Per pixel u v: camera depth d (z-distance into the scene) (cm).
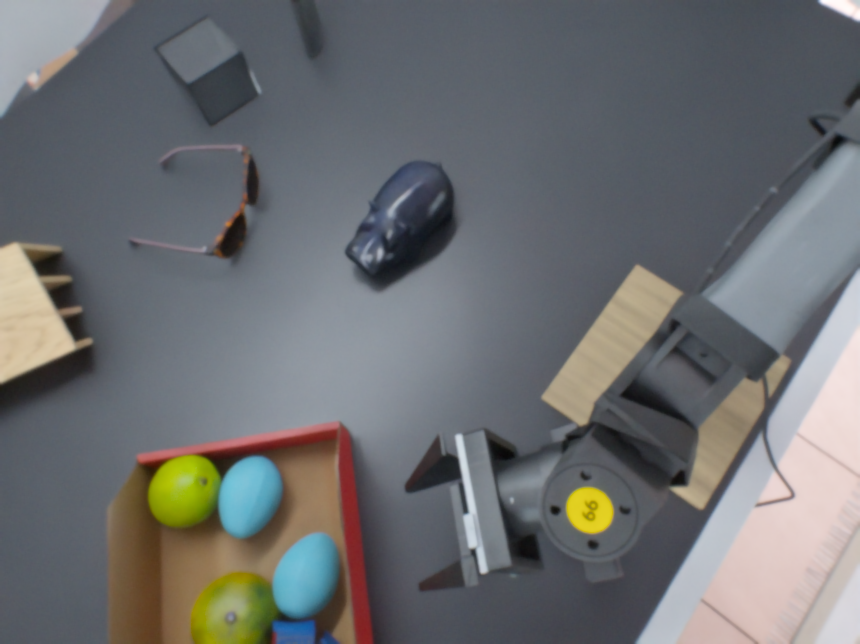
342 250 78.3
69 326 75.7
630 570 65.4
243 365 73.6
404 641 63.7
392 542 66.8
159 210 80.7
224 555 66.5
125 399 72.6
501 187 80.8
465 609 64.5
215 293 76.7
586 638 63.4
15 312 67.8
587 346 72.5
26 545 67.5
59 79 87.9
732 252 77.1
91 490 69.3
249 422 71.4
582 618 64.0
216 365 73.7
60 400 72.7
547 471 46.3
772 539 142.3
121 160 83.3
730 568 140.5
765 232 41.3
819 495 145.2
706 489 67.0
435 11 90.5
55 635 64.5
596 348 72.4
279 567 61.6
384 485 68.8
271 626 60.2
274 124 84.7
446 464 52.4
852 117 38.2
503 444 52.5
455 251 77.9
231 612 58.8
